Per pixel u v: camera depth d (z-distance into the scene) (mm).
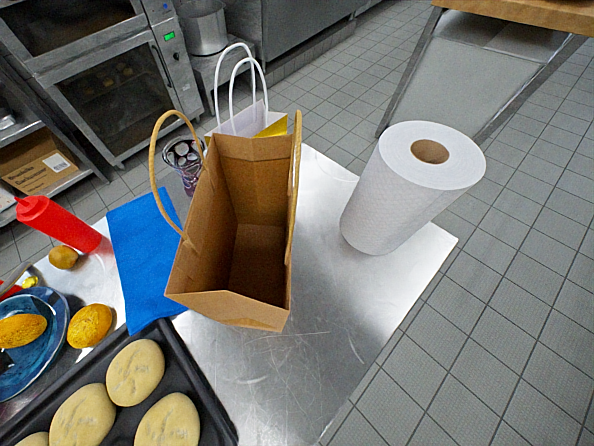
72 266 516
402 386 1011
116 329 419
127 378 353
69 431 327
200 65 1837
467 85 1259
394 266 451
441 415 952
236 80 2446
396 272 445
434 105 1435
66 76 1238
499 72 1138
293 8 1847
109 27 1239
